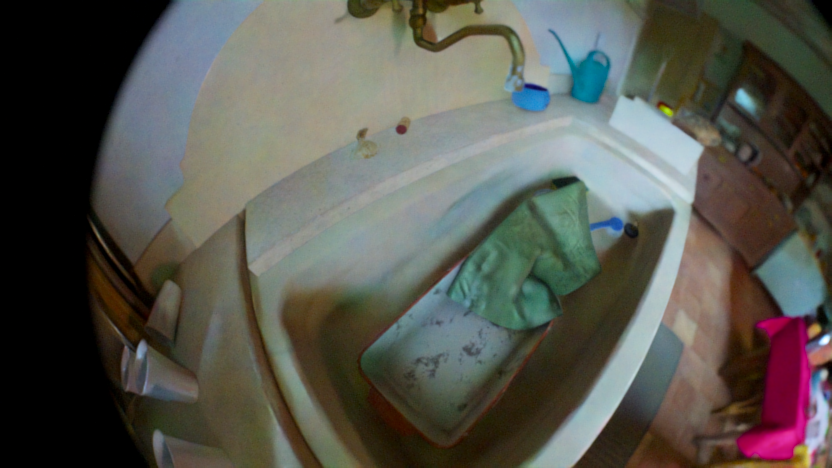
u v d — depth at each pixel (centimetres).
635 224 57.8
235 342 15.2
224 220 23.7
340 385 24.7
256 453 8.9
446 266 43.3
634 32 79.1
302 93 24.2
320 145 33.6
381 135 40.4
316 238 28.3
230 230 23.9
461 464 23.6
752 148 133.6
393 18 25.0
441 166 39.2
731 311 132.4
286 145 27.9
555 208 38.9
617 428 83.9
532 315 35.4
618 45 80.5
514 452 20.2
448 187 38.5
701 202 193.5
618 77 106.3
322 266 27.8
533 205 37.9
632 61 143.9
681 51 105.4
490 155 44.7
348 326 33.6
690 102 171.7
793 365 34.8
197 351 11.8
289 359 18.3
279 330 19.8
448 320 36.7
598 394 21.0
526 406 29.8
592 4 49.6
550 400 27.5
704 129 42.7
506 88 21.2
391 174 32.9
